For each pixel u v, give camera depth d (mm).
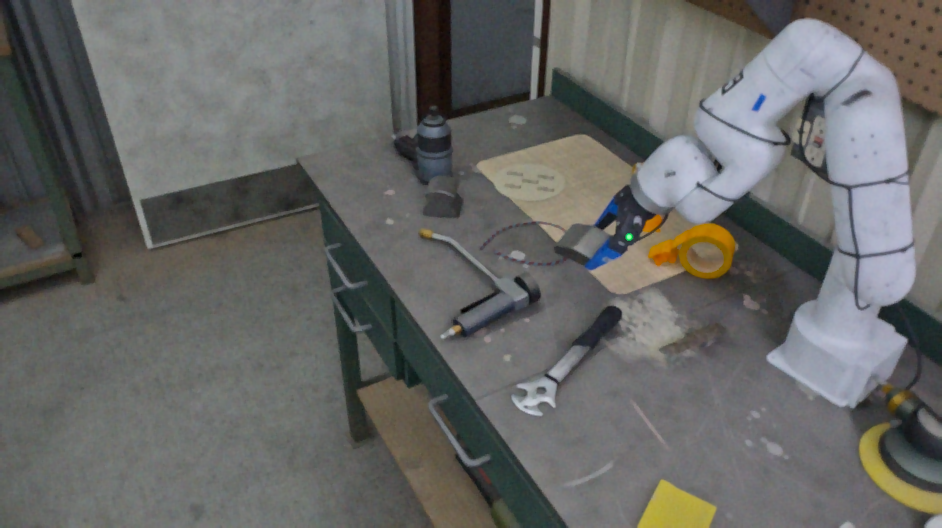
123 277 2796
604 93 1849
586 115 1829
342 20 2754
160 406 2312
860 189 881
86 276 2744
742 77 976
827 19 1185
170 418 2276
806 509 990
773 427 1096
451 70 3337
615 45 1760
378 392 2066
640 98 1737
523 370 1183
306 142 2957
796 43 918
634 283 1346
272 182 2984
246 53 2664
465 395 1200
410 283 1347
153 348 2508
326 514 2021
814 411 1120
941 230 1194
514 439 1077
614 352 1214
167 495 2065
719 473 1033
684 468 1040
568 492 1009
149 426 2251
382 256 1408
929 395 1007
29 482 2096
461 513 1773
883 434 1059
